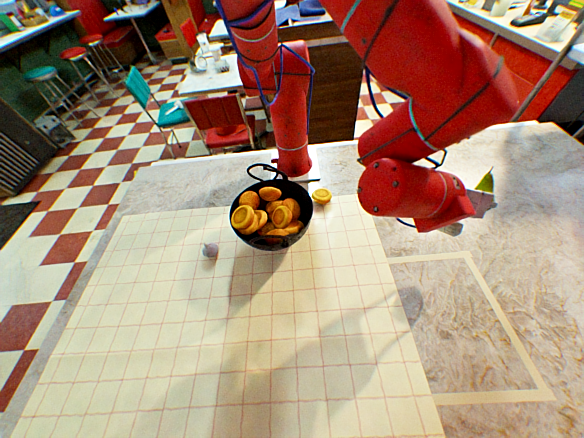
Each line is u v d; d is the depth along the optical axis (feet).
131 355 1.910
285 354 1.813
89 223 6.598
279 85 2.103
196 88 5.612
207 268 2.344
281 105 2.326
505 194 2.551
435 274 2.087
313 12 4.595
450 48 0.875
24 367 4.428
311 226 2.537
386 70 0.992
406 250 2.257
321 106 4.917
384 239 2.354
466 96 0.908
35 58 10.296
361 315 1.934
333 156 3.231
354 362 1.738
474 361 1.675
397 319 1.889
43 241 6.348
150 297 2.212
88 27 12.759
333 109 4.987
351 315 1.942
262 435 1.540
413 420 1.514
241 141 5.641
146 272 2.384
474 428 1.466
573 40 3.100
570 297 1.868
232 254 2.415
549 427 1.437
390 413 1.545
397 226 2.434
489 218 2.386
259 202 2.446
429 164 2.952
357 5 0.887
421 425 1.496
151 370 1.836
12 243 6.413
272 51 1.734
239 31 1.465
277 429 1.551
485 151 2.998
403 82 0.991
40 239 6.404
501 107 0.879
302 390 1.666
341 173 3.007
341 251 2.315
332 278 2.154
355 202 2.684
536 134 3.104
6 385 4.269
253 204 2.363
